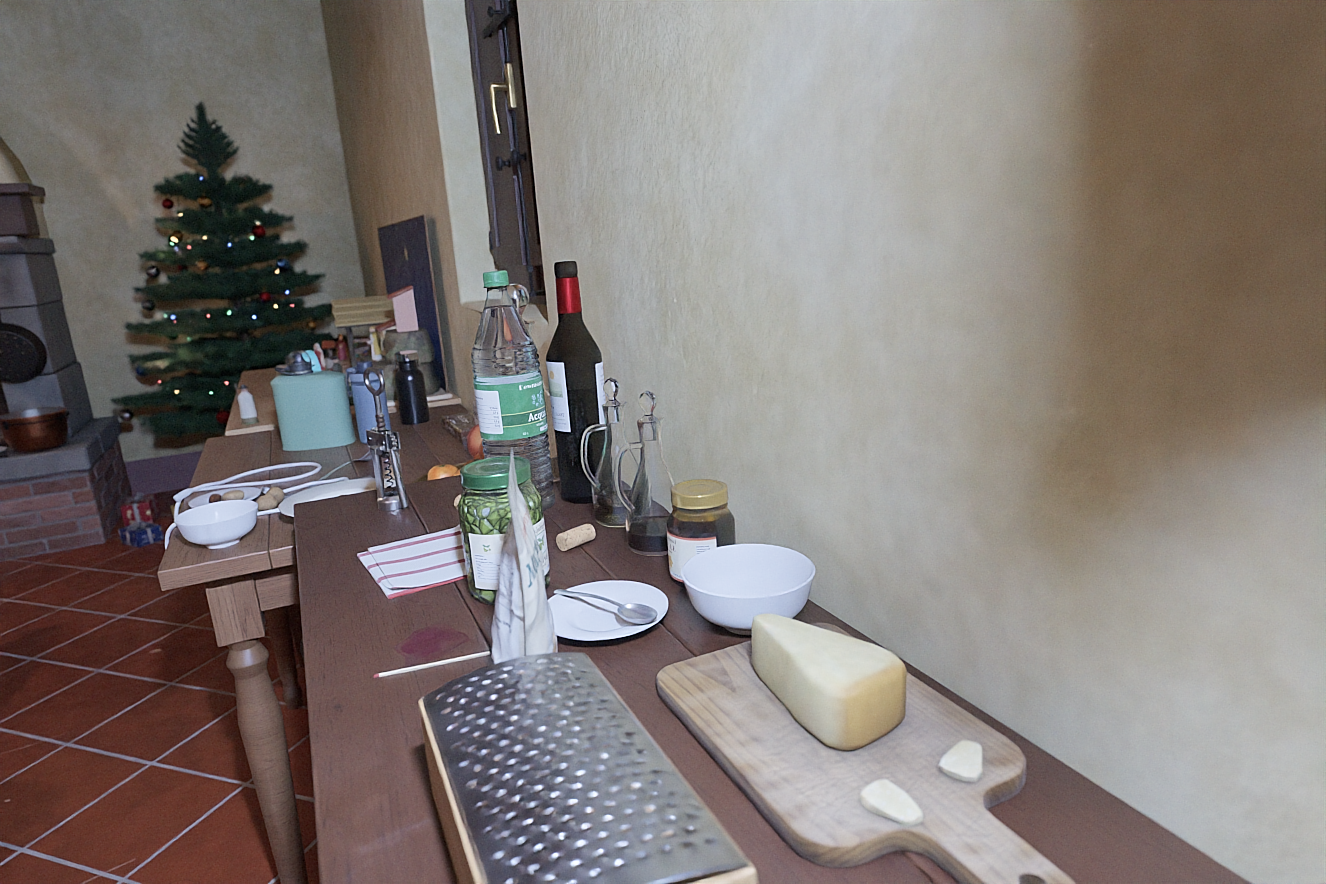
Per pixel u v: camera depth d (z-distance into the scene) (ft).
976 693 2.080
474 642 2.460
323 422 6.311
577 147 4.030
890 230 2.092
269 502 4.816
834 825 1.545
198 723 7.283
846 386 2.366
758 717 1.900
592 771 1.406
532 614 1.893
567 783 1.377
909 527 2.213
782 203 2.509
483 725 1.572
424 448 6.129
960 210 1.870
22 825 6.090
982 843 1.477
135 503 12.873
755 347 2.794
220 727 7.198
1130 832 1.551
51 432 11.735
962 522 2.026
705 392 3.193
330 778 1.867
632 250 3.618
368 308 9.528
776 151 2.494
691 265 3.127
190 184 11.920
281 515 4.765
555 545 3.195
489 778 1.426
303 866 4.870
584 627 2.467
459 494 3.931
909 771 1.681
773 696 1.981
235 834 5.845
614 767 1.420
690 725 1.929
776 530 2.866
